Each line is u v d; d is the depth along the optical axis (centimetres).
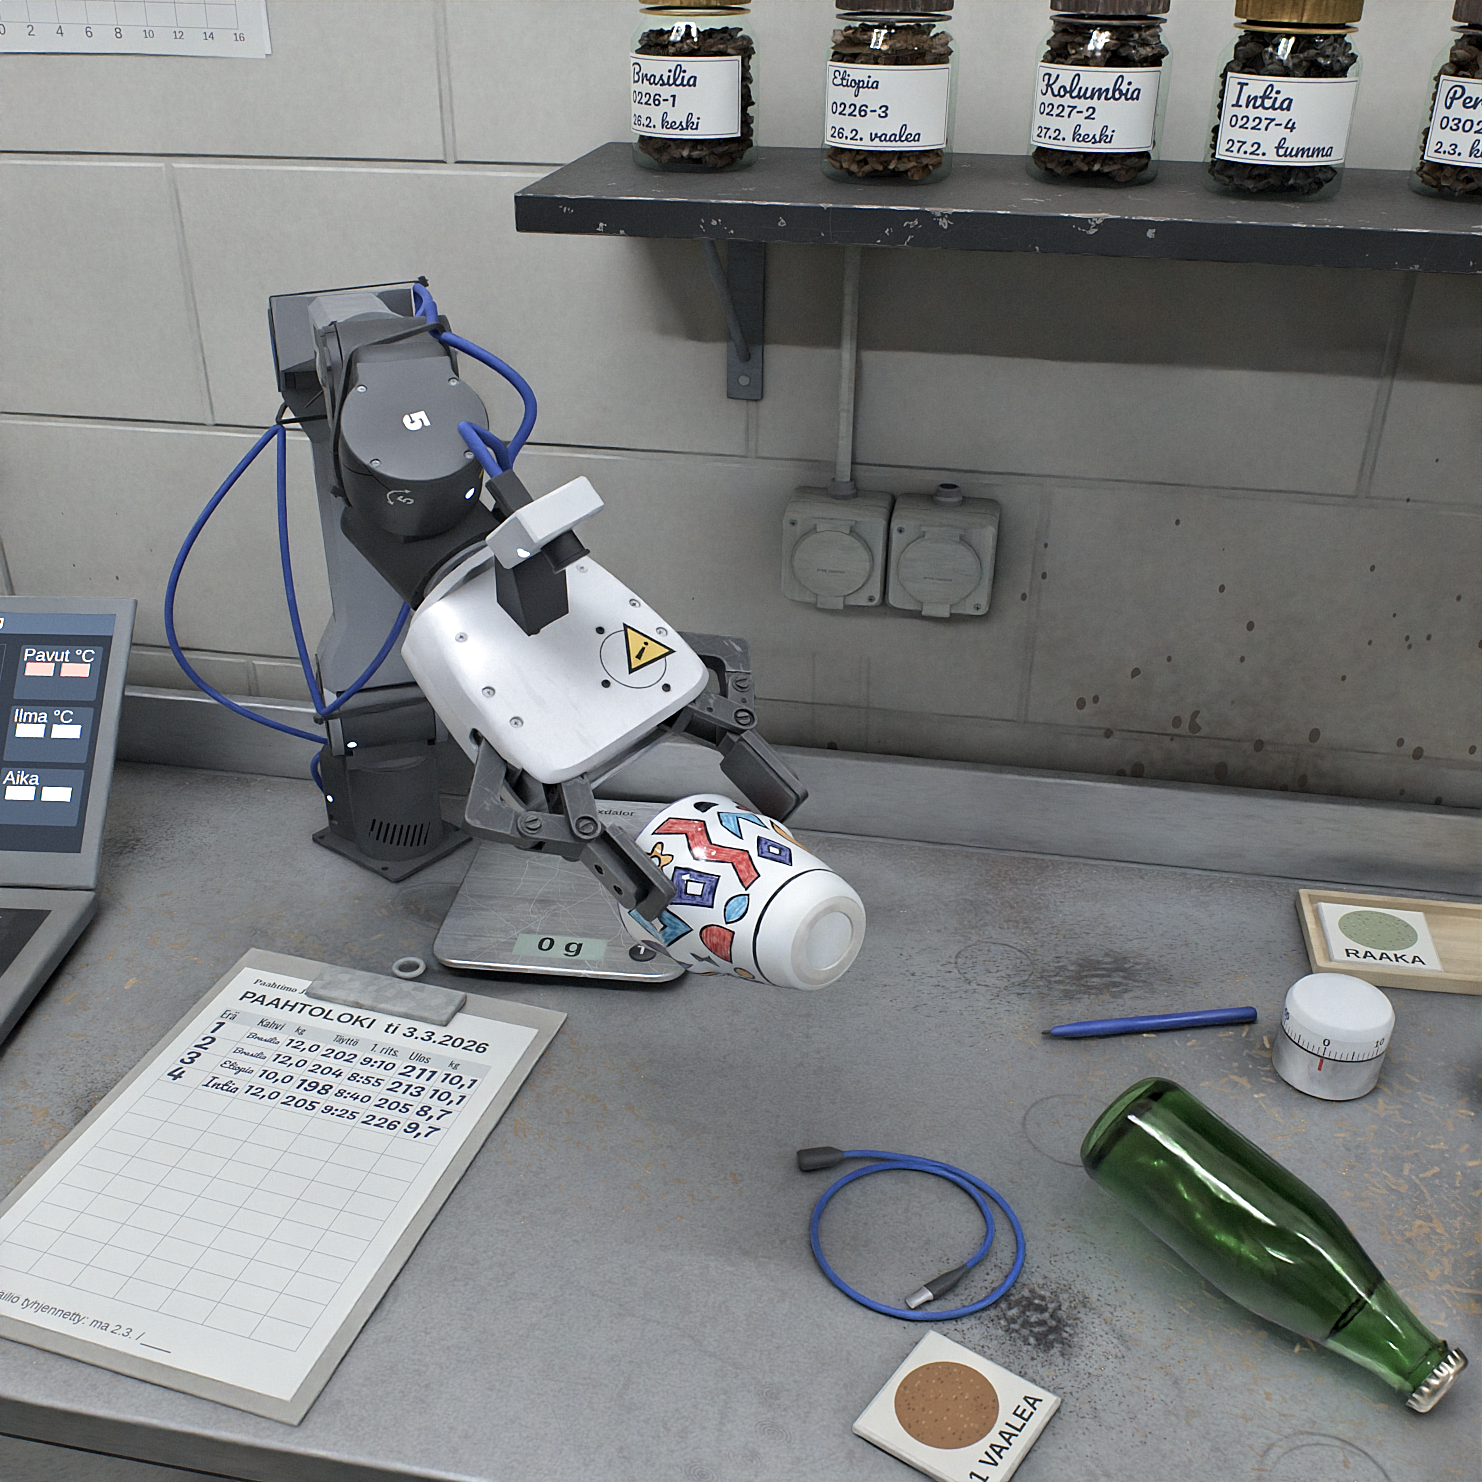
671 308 104.8
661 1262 83.0
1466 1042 99.0
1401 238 76.0
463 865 116.6
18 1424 76.1
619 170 89.4
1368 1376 76.6
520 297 106.3
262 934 108.8
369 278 107.5
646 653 68.0
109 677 112.6
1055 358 101.8
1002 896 113.3
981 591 105.0
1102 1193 87.5
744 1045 98.7
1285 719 111.8
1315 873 114.7
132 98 104.1
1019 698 114.8
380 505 64.2
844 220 80.4
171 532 120.9
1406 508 102.5
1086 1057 97.7
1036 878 115.4
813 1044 98.8
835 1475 71.8
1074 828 116.5
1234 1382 76.3
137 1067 96.0
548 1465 72.2
